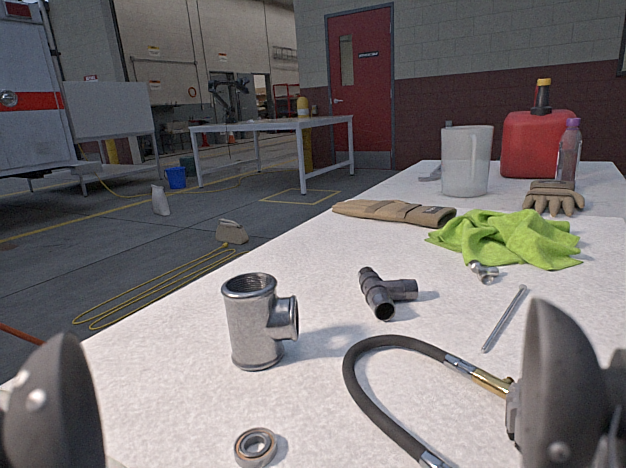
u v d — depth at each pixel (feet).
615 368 0.283
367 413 1.000
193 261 8.986
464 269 1.842
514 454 0.889
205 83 39.165
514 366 1.172
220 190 16.777
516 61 15.121
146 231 11.633
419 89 17.131
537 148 3.528
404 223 2.576
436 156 17.627
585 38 13.931
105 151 29.022
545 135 3.472
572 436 0.229
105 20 25.217
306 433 0.984
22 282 8.513
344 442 0.950
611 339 1.265
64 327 6.536
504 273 1.773
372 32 17.376
